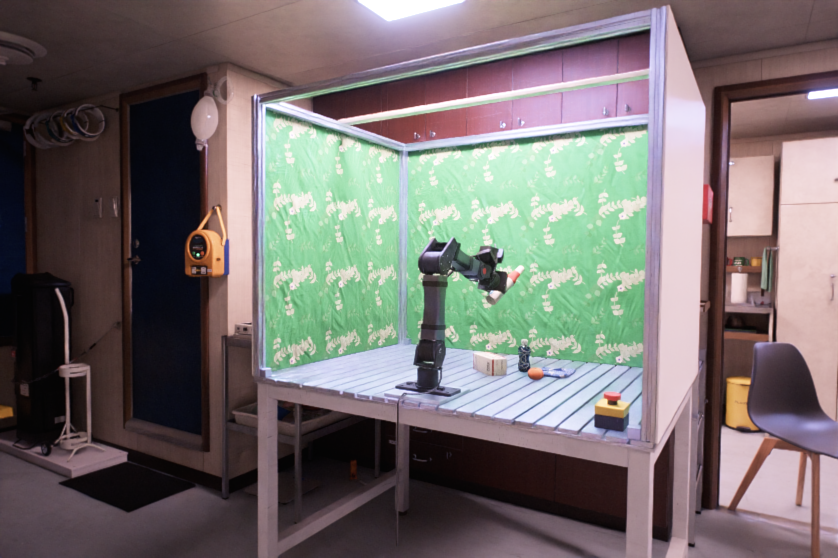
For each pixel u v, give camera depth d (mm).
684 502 1961
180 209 2992
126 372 3258
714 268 2664
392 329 2582
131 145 3207
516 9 2156
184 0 2105
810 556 2278
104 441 3413
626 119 2057
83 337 3517
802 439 2490
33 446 3325
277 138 1938
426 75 2878
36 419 3312
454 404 1520
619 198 2103
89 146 3418
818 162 3662
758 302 4282
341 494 2842
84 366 3314
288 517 2582
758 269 4181
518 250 2323
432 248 1681
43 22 2313
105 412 3410
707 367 2692
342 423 2779
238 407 2878
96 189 3391
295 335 2040
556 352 2249
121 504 2684
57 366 3391
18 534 2401
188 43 2524
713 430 2686
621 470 2426
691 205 1648
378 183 2456
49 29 2383
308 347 2101
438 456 2906
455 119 2798
